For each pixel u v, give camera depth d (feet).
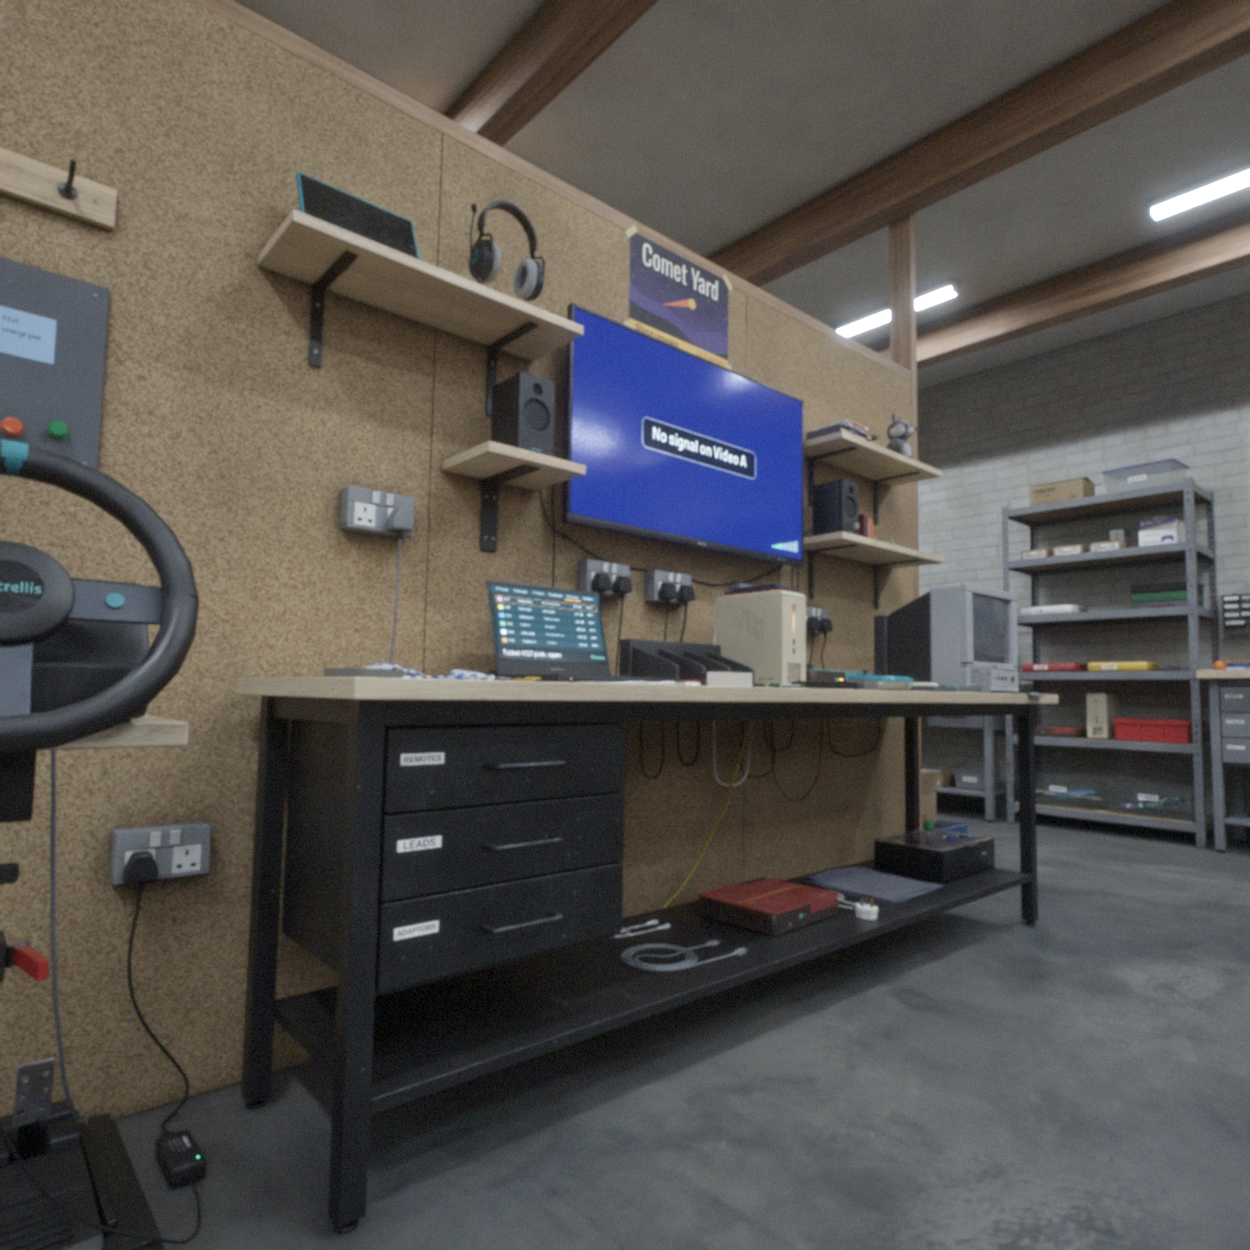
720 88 9.634
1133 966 7.235
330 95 5.509
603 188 11.586
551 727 4.378
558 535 6.654
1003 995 6.479
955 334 15.122
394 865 3.739
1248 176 10.789
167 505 4.726
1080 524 16.165
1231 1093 4.919
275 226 5.219
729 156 10.851
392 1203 3.740
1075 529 16.227
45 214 4.391
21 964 2.508
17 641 2.052
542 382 5.823
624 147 10.706
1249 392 14.185
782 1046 5.475
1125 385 15.701
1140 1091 4.926
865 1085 4.946
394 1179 3.923
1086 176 11.147
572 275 6.882
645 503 6.917
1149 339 15.434
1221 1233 3.623
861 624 9.663
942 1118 4.573
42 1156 3.612
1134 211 11.928
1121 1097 4.848
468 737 4.031
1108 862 11.839
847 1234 3.576
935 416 18.706
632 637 7.157
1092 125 9.163
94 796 4.421
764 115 10.072
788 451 8.329
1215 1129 4.503
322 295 5.384
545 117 10.169
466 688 3.797
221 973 4.806
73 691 2.243
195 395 4.854
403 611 5.697
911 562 9.591
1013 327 14.295
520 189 6.553
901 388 10.564
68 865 4.328
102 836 4.437
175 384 4.784
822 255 11.964
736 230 12.582
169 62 4.841
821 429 8.717
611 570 6.839
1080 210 11.925
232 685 4.919
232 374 5.001
